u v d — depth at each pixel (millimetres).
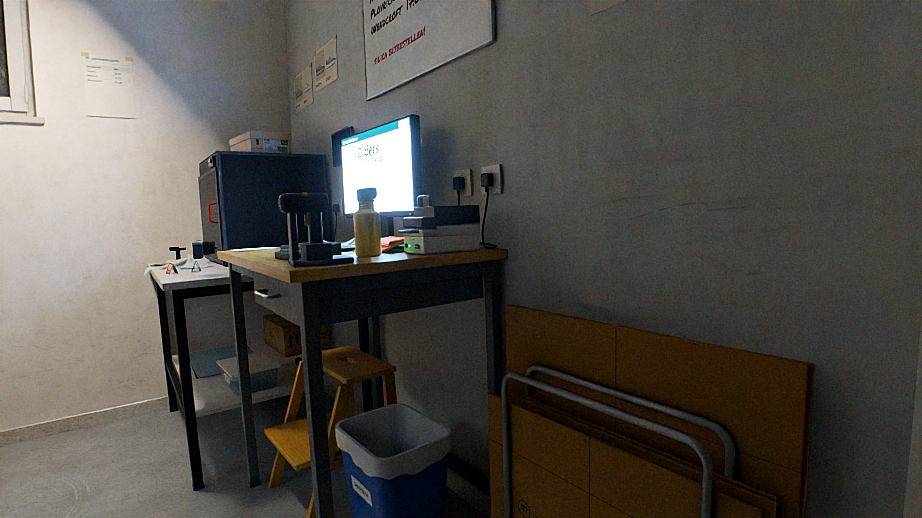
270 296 1177
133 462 1950
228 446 2084
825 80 728
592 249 1128
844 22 700
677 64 920
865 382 719
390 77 1794
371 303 1173
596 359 1032
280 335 2430
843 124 715
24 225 2123
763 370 758
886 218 683
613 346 993
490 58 1357
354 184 1817
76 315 2263
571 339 1085
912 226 659
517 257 1340
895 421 691
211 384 2030
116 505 1645
